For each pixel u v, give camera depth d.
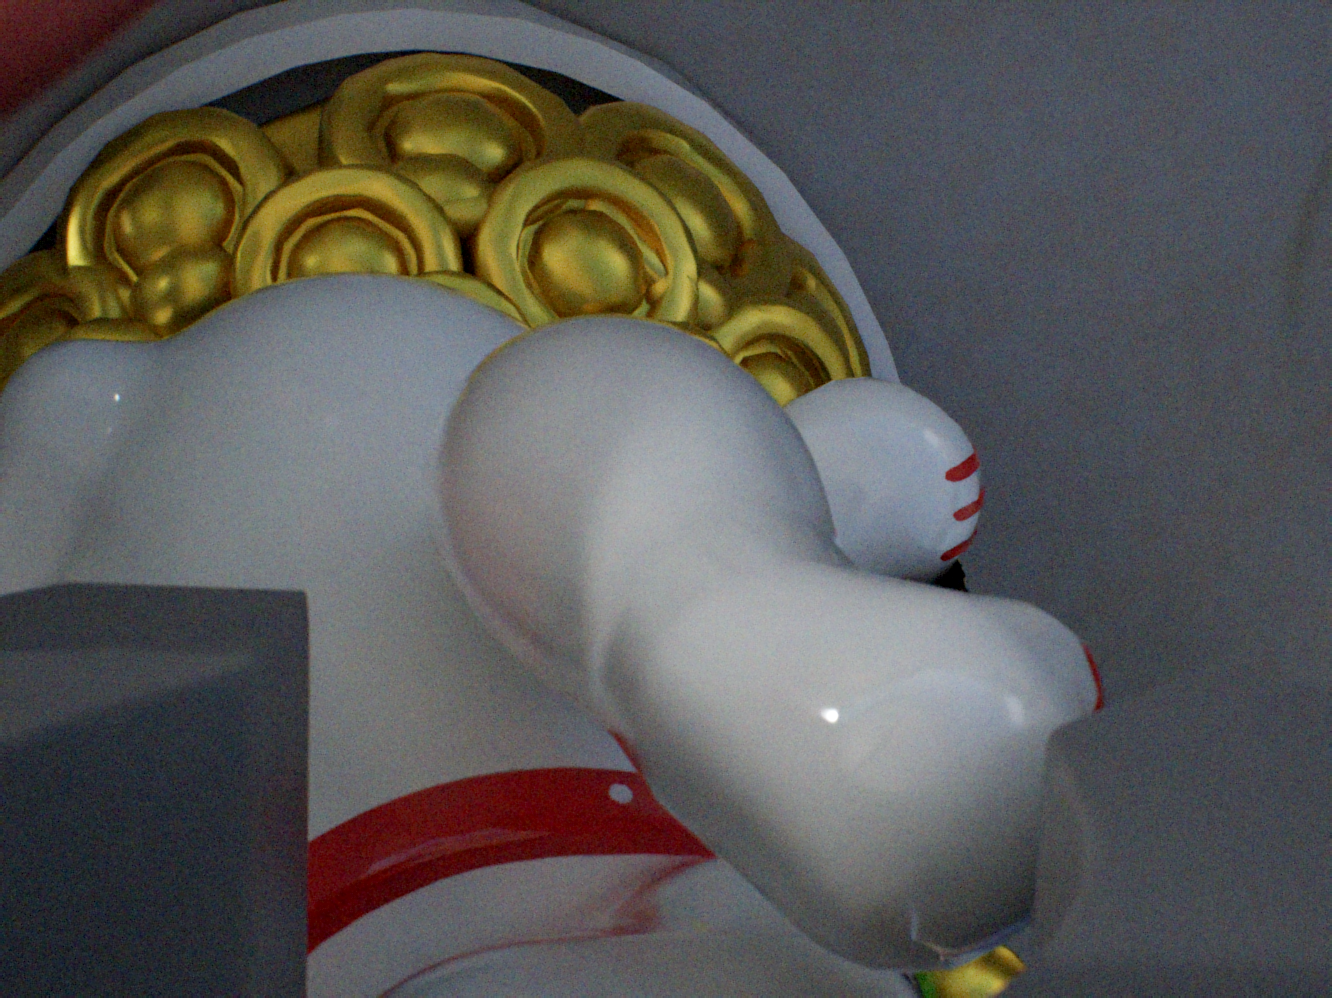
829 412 0.262
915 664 0.176
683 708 0.181
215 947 0.163
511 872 0.209
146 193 0.274
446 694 0.221
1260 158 0.310
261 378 0.240
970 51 0.302
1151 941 0.130
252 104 0.288
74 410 0.245
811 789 0.176
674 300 0.273
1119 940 0.130
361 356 0.240
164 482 0.239
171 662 0.162
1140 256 0.311
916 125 0.303
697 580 0.185
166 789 0.156
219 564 0.234
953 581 0.270
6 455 0.247
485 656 0.224
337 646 0.226
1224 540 0.321
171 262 0.269
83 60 0.108
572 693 0.197
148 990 0.158
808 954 0.194
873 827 0.174
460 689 0.222
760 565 0.184
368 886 0.208
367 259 0.266
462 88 0.281
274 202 0.268
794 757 0.176
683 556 0.188
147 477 0.240
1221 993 0.126
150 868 0.156
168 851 0.157
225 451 0.238
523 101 0.280
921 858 0.175
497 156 0.274
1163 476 0.318
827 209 0.304
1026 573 0.318
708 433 0.199
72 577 0.243
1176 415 0.316
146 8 0.108
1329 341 0.317
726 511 0.191
